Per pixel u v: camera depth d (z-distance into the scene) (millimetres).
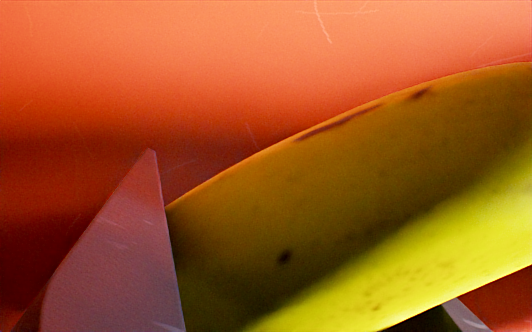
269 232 154
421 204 150
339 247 151
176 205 166
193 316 158
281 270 153
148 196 153
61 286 117
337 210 152
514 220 152
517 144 152
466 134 153
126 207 146
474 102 155
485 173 151
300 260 152
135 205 148
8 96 260
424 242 151
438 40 291
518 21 295
